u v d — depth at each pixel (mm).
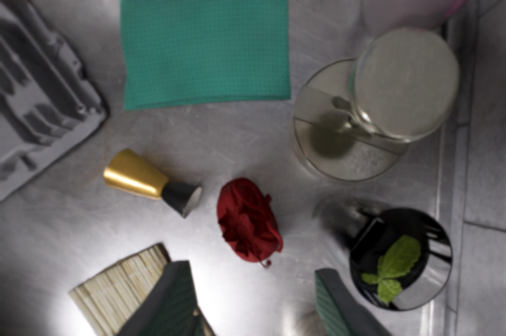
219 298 289
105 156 276
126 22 261
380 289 144
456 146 270
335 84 225
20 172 268
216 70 263
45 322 291
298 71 269
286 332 293
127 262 278
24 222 281
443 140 267
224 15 258
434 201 276
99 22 265
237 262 286
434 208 276
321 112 225
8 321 290
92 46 266
